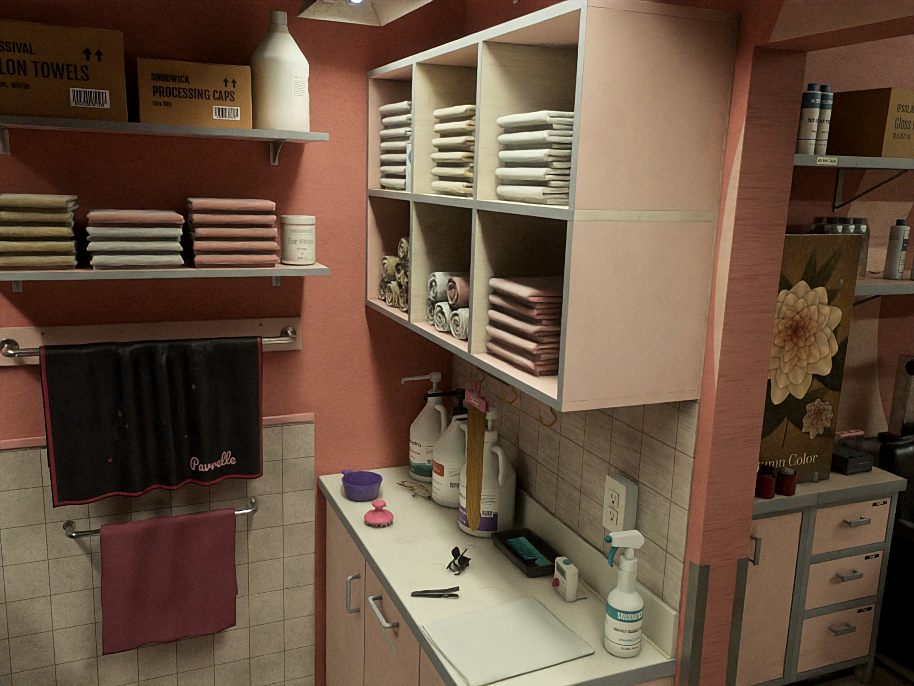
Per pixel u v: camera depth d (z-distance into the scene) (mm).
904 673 3131
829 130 2915
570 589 1803
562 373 1377
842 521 2825
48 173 2062
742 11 1360
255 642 2543
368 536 2102
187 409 2221
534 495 2125
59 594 2280
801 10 1248
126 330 2193
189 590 2348
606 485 1740
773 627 2799
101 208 2125
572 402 1393
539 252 1748
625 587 1596
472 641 1632
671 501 1592
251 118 1999
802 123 2695
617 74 1296
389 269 2300
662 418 1604
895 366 3437
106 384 2127
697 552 1538
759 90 1363
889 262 2990
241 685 2554
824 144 2733
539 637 1654
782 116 1393
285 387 2417
